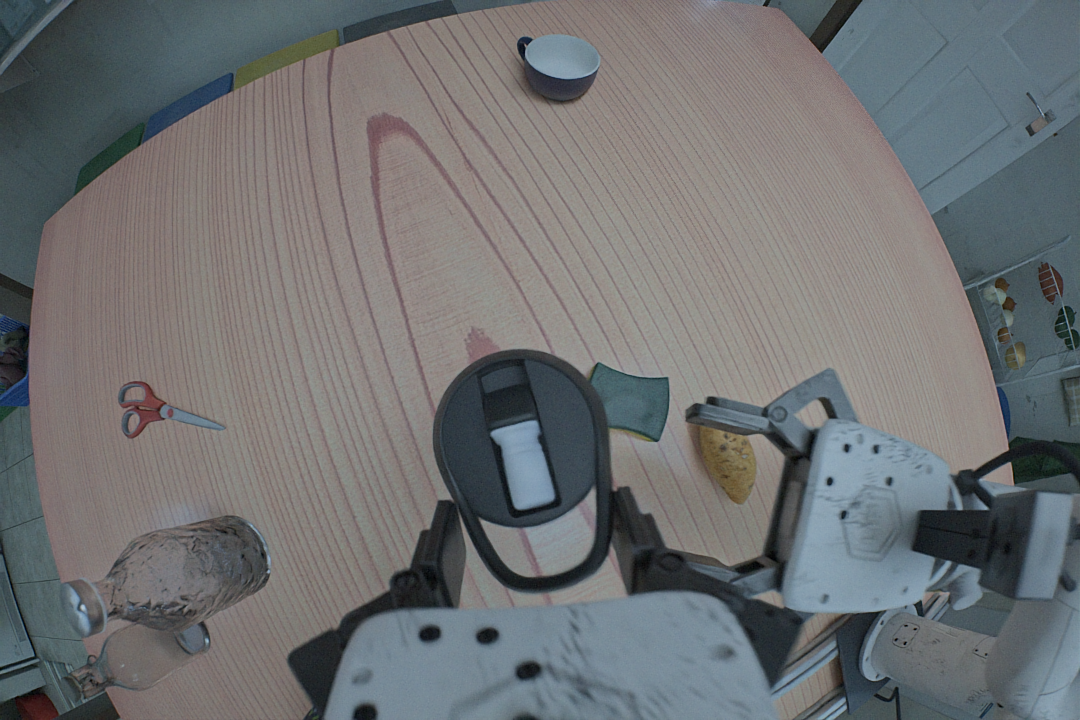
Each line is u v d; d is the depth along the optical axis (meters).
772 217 0.529
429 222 0.469
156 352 0.394
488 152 0.499
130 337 0.391
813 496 0.170
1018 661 0.086
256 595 0.354
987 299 1.074
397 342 0.436
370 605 0.112
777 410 0.197
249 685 0.322
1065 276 0.792
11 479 0.809
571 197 0.496
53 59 0.318
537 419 0.159
